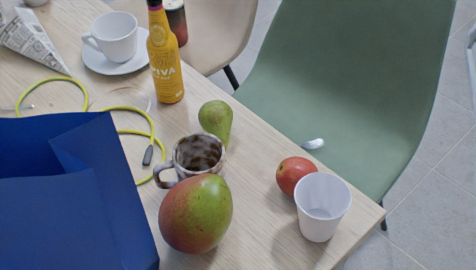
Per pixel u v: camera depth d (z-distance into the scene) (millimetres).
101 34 1022
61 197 451
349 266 1539
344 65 1266
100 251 517
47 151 537
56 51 1032
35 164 558
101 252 518
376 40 1184
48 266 535
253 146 892
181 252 764
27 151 536
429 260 1546
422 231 1609
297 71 1337
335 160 1214
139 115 944
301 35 1292
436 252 1562
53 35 1099
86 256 522
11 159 548
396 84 1184
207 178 691
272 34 1318
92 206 466
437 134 1861
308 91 1330
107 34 1036
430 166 1770
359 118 1264
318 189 769
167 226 694
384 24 1154
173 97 945
